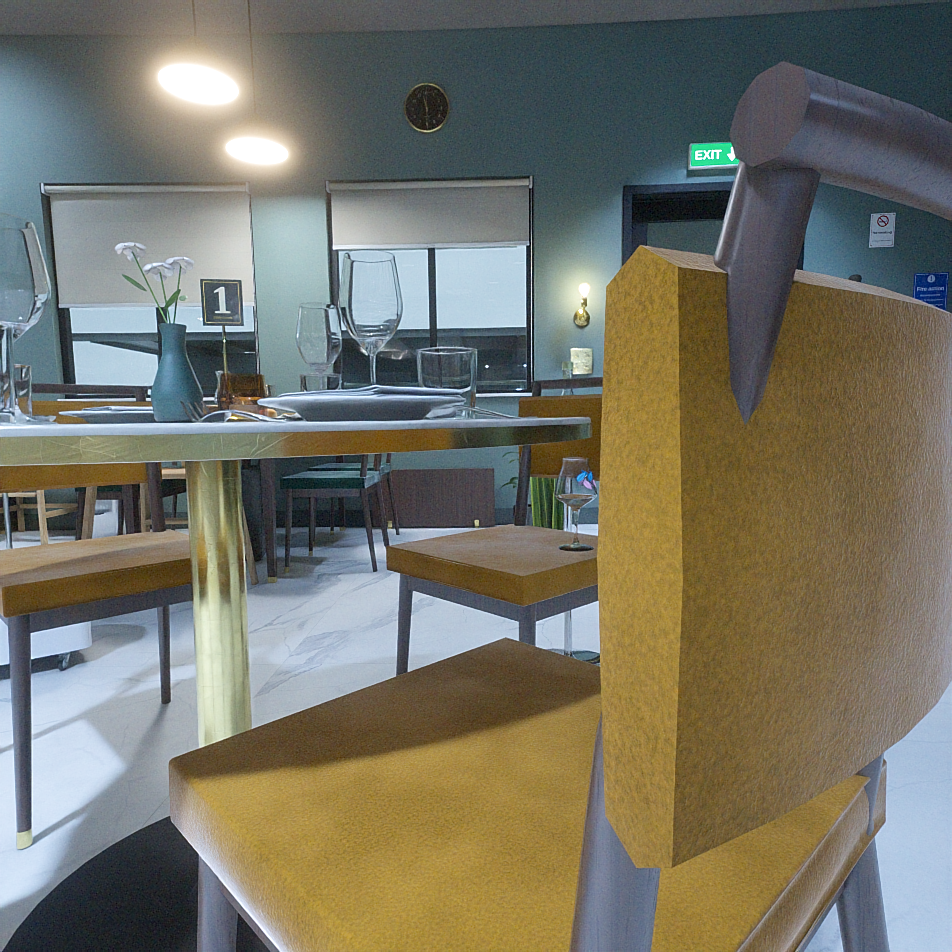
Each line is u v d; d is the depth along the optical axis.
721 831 0.226
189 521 0.954
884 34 4.237
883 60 4.251
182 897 1.020
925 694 0.318
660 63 4.290
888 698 0.284
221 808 0.480
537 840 0.436
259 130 3.739
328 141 4.397
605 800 0.242
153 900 1.021
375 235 4.481
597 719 0.605
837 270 4.376
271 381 4.559
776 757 0.236
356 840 0.439
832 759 0.259
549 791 0.491
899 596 0.280
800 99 0.181
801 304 0.227
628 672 0.227
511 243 4.450
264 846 0.436
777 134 0.187
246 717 0.996
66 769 1.458
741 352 0.208
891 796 1.312
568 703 0.639
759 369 0.210
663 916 0.371
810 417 0.232
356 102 4.369
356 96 4.365
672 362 0.201
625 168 4.355
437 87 4.306
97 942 0.953
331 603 2.701
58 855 1.175
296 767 0.531
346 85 4.361
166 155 4.439
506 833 0.444
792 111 0.183
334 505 4.289
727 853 0.423
